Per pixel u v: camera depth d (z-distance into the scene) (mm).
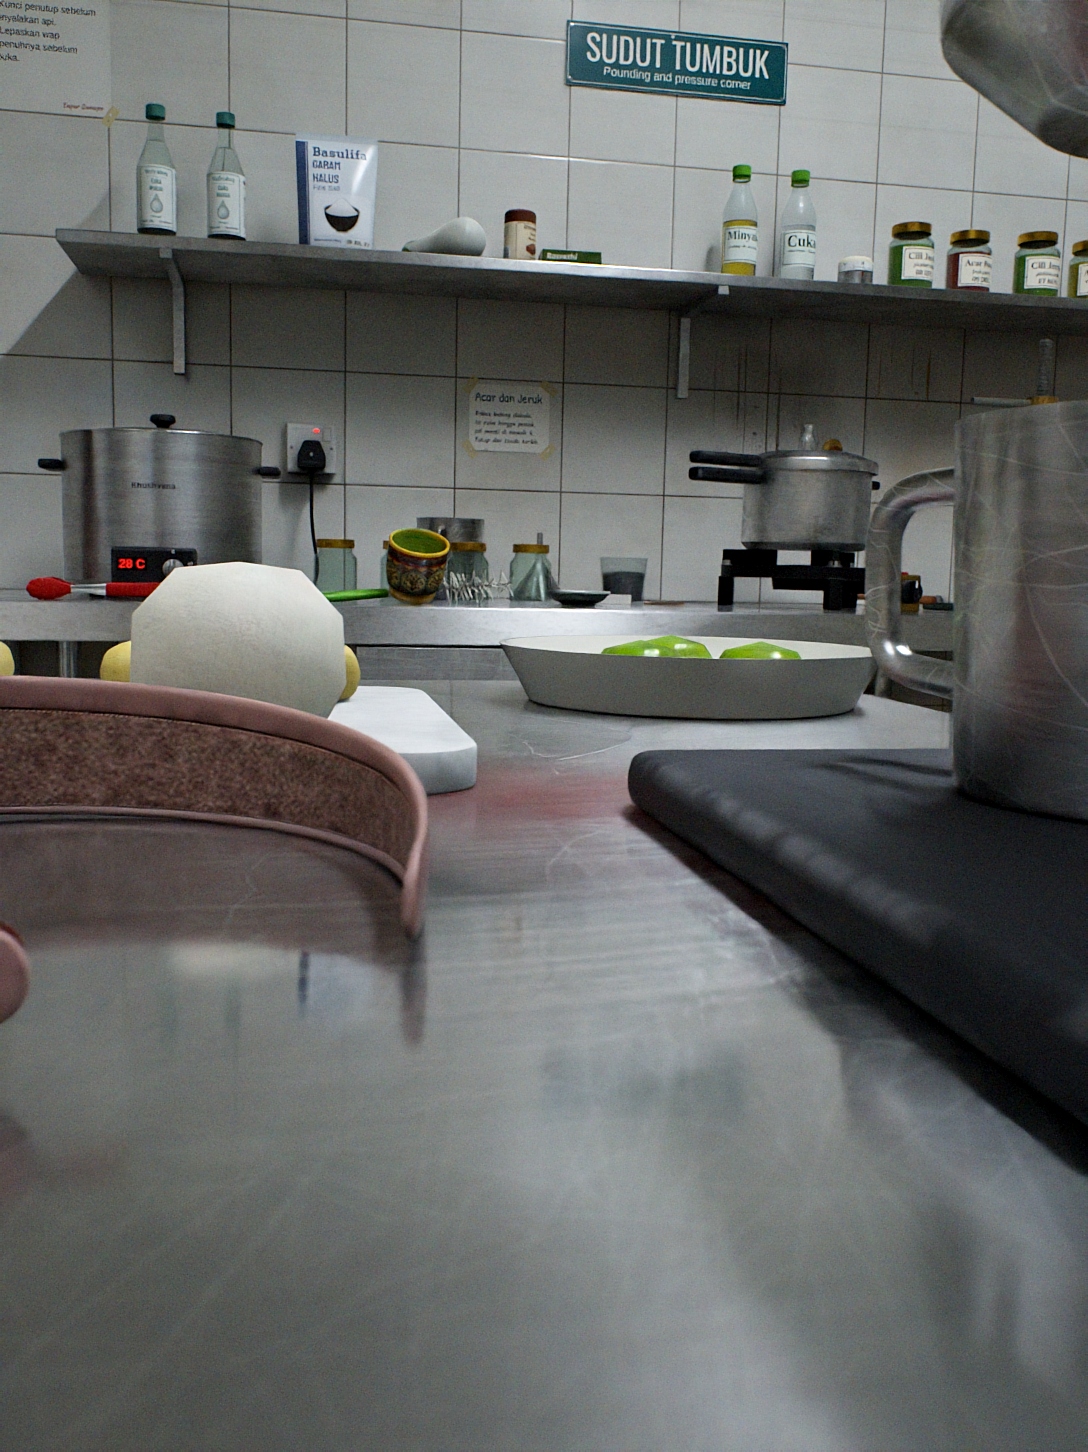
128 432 1868
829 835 205
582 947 189
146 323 2251
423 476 2373
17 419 2231
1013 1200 115
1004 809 231
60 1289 97
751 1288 100
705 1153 123
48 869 229
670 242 2405
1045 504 217
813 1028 157
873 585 295
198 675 316
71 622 1710
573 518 2434
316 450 2274
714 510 2484
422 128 2298
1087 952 143
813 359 2484
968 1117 132
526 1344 92
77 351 2236
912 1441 82
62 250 2212
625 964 181
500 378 2377
